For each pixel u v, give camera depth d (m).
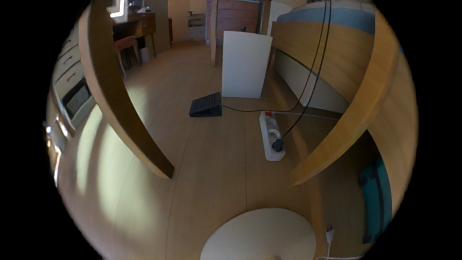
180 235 0.167
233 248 0.143
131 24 0.624
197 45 2.008
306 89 0.473
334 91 0.424
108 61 0.067
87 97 0.400
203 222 0.203
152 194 0.229
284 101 0.587
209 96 0.471
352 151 0.356
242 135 0.404
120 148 0.306
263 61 0.440
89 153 0.235
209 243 0.154
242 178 0.296
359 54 0.114
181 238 0.161
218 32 1.474
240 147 0.369
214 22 0.620
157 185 0.251
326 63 0.250
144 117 0.434
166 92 0.587
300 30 0.349
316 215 0.200
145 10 0.646
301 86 0.517
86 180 0.147
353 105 0.108
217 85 0.655
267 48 0.396
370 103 0.073
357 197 0.193
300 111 0.536
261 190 0.272
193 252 0.138
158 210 0.202
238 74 0.487
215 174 0.299
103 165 0.233
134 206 0.186
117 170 0.244
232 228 0.185
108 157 0.264
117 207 0.158
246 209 0.235
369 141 0.404
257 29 1.526
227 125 0.434
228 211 0.230
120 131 0.121
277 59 0.828
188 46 1.972
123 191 0.204
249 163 0.330
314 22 0.240
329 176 0.286
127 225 0.133
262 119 0.421
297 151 0.365
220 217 0.217
